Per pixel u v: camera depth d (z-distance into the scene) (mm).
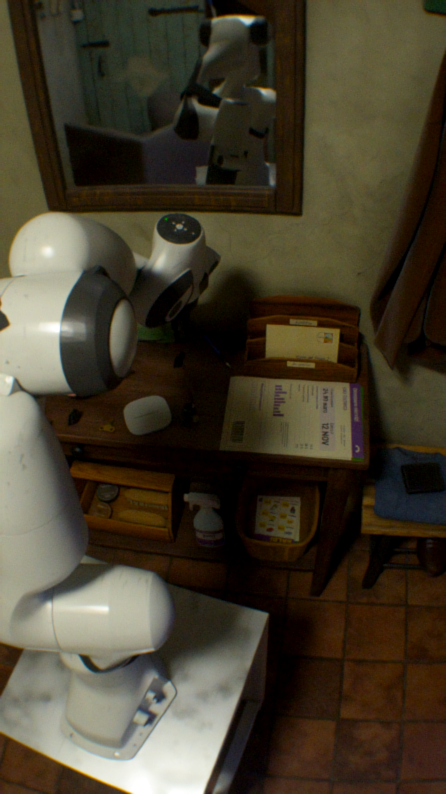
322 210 1126
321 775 1367
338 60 873
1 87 971
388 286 1185
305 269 1248
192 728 809
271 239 1201
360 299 1287
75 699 760
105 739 746
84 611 568
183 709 831
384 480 1509
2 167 1124
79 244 515
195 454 1193
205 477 1932
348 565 1839
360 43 840
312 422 1213
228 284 1311
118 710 748
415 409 1533
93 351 444
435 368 1409
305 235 1180
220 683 862
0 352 448
